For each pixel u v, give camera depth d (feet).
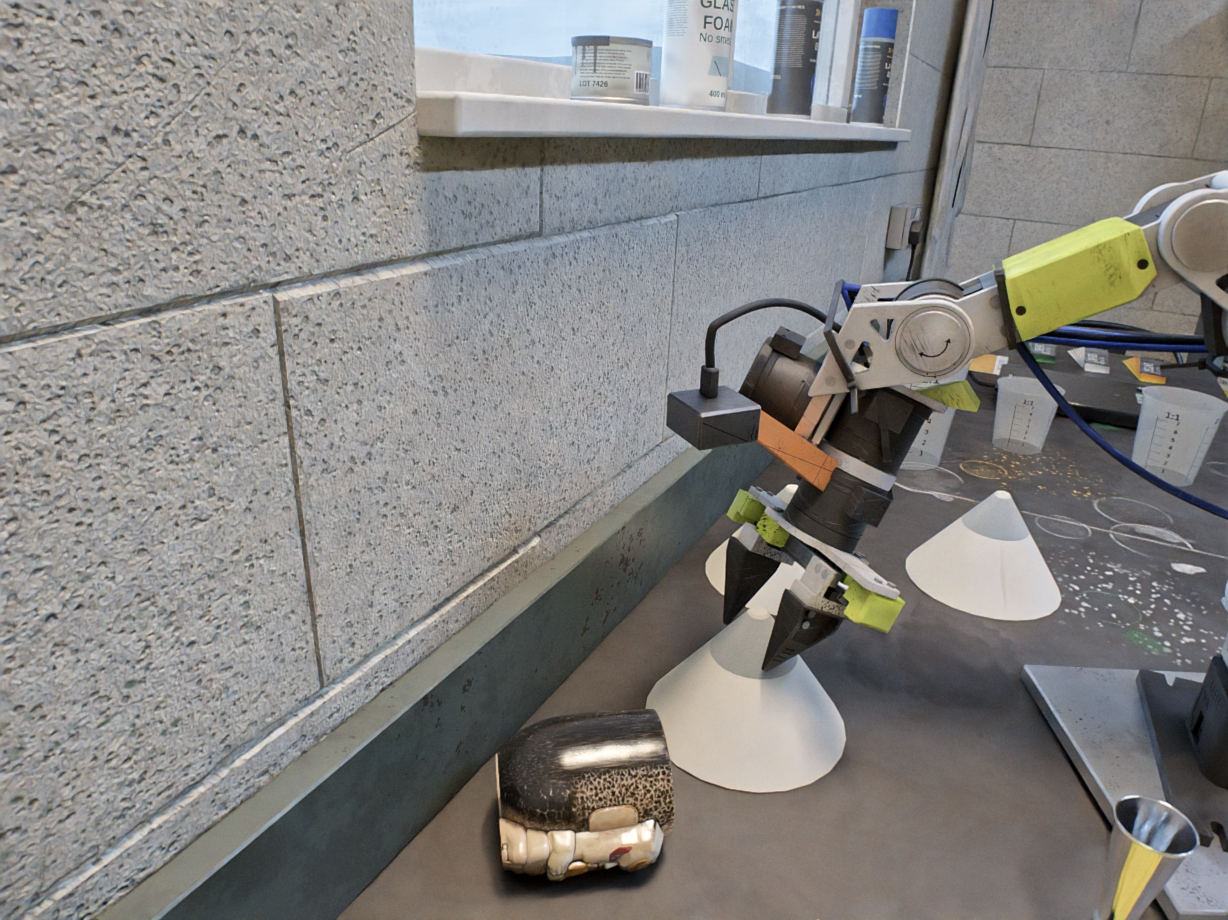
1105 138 7.757
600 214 2.004
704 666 1.900
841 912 1.499
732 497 3.100
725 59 2.495
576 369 2.058
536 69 2.185
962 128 6.574
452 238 1.526
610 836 1.497
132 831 1.161
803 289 3.884
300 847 1.313
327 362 1.311
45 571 0.971
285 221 1.181
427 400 1.559
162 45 0.957
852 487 1.742
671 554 2.623
